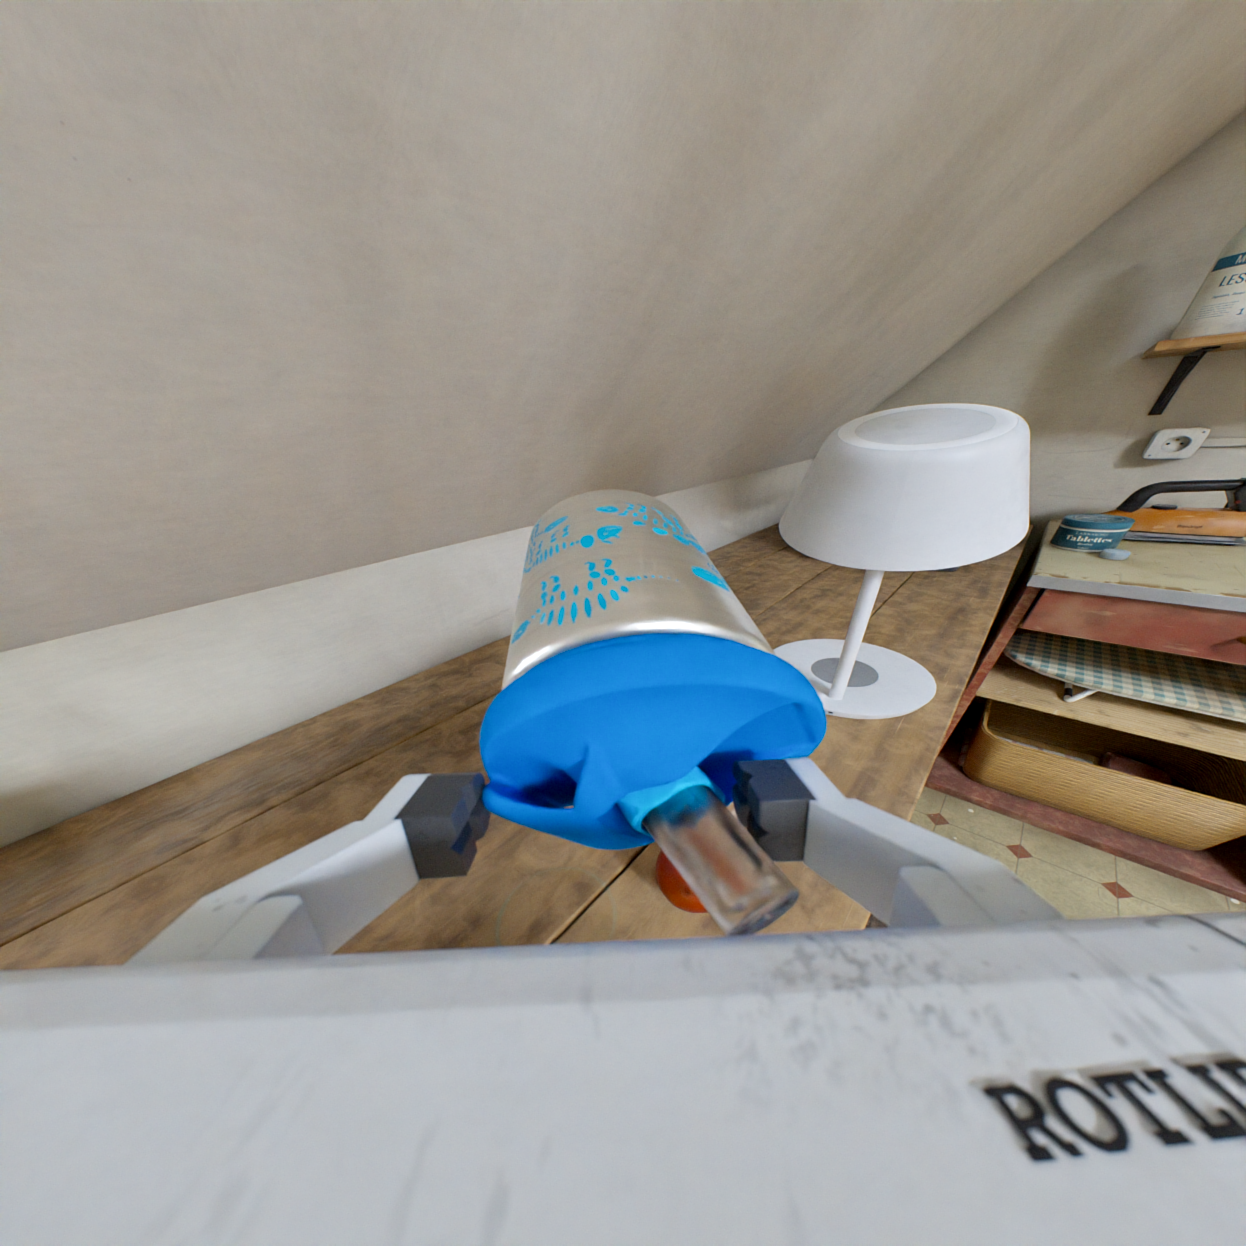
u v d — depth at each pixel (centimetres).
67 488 26.3
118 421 24.5
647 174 27.9
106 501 28.3
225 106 16.8
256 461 31.6
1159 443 91.9
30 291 18.4
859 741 43.9
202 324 22.6
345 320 26.1
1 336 19.1
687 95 25.0
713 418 68.1
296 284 23.2
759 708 8.3
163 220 18.6
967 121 38.9
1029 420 104.2
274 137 18.1
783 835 7.6
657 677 7.4
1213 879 92.9
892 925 5.8
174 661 42.9
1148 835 101.4
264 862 35.5
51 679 37.4
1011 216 60.0
